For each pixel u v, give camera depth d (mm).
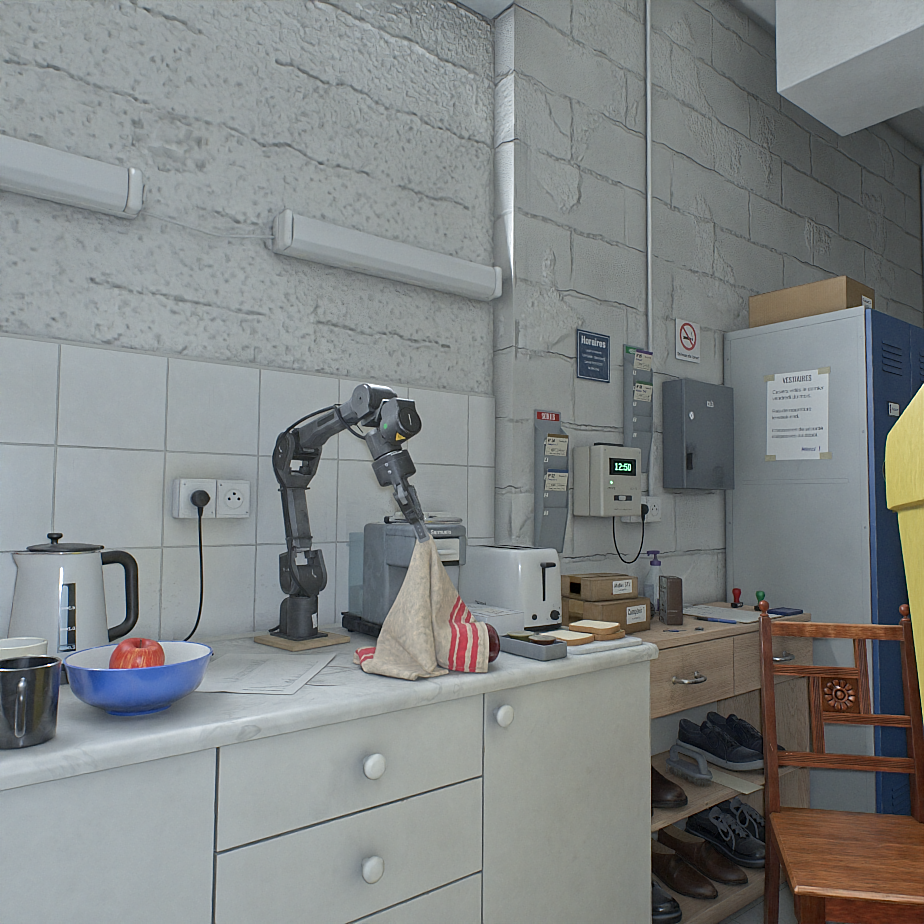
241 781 996
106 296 1452
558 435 2045
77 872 869
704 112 2638
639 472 2148
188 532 1520
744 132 2803
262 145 1672
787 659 2106
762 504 2505
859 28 2308
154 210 1514
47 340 1373
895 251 3646
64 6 1425
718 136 2689
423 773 1181
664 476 2397
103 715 998
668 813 1871
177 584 1501
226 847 980
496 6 2055
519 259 2039
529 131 2083
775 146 2946
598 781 1436
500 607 1673
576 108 2211
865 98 2557
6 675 856
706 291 2603
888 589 2250
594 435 2205
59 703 1055
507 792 1290
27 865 838
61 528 1375
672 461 2374
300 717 1031
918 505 897
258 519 1615
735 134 2762
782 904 2096
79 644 1186
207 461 1550
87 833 877
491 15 2093
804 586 2376
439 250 1975
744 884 2063
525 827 1313
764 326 2525
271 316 1669
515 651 1415
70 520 1384
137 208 1423
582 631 1546
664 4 2511
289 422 1669
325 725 1076
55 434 1375
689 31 2599
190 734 939
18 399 1339
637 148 2388
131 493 1453
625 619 1901
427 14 1979
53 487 1370
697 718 2457
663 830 2238
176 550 1503
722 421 2477
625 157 2348
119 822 899
